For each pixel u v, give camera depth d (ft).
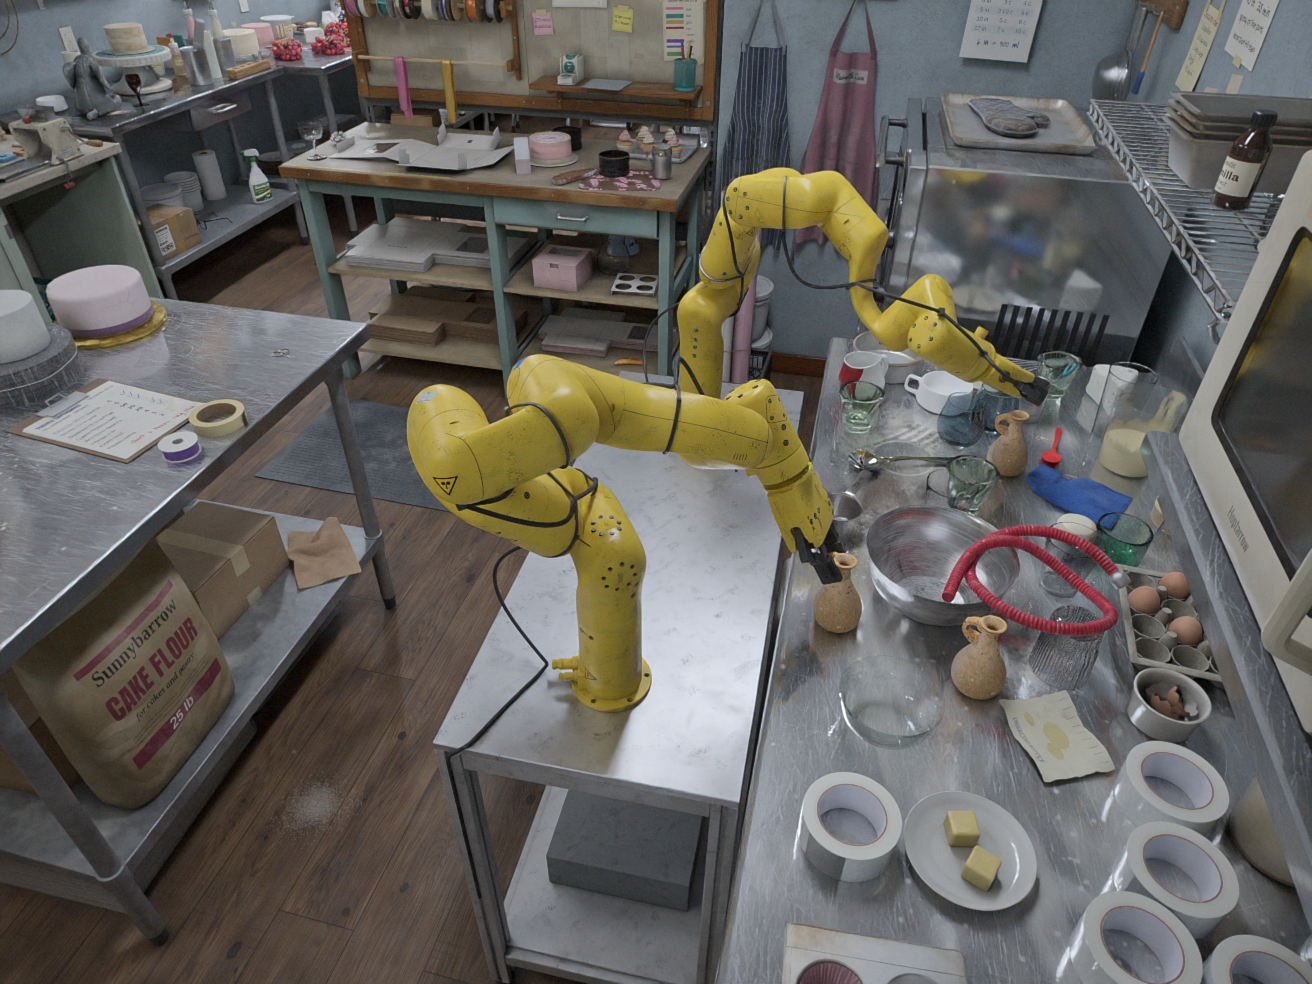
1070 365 5.427
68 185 10.568
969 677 3.807
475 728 4.156
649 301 10.284
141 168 14.319
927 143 6.576
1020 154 6.345
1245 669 2.058
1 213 9.804
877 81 9.792
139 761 5.490
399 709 7.475
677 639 4.630
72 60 11.840
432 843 6.477
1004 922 3.077
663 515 5.479
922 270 6.554
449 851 6.427
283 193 15.342
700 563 5.118
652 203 9.326
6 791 5.754
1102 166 6.130
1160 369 6.678
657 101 10.707
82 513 4.904
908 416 5.798
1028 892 3.098
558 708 4.256
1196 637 3.998
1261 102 3.883
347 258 11.062
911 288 4.674
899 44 9.519
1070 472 5.295
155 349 6.485
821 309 11.591
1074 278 6.318
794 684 3.947
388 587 8.271
